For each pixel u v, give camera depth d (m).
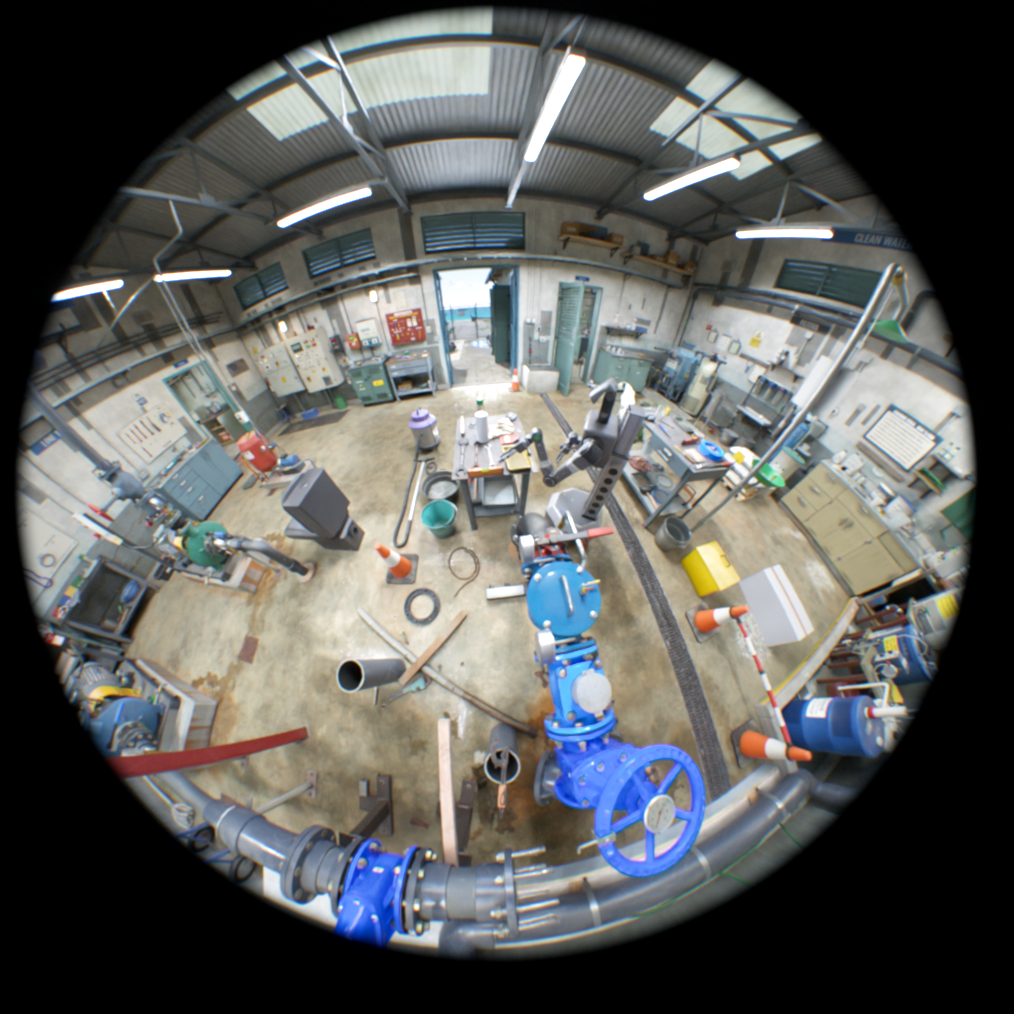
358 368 3.239
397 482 2.274
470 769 0.652
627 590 1.369
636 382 3.851
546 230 2.203
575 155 1.018
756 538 1.486
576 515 1.591
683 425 1.564
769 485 0.894
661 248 2.213
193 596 1.078
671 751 0.231
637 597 1.320
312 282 2.238
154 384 1.076
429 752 0.709
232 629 0.995
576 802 0.287
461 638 1.211
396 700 0.908
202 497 1.758
